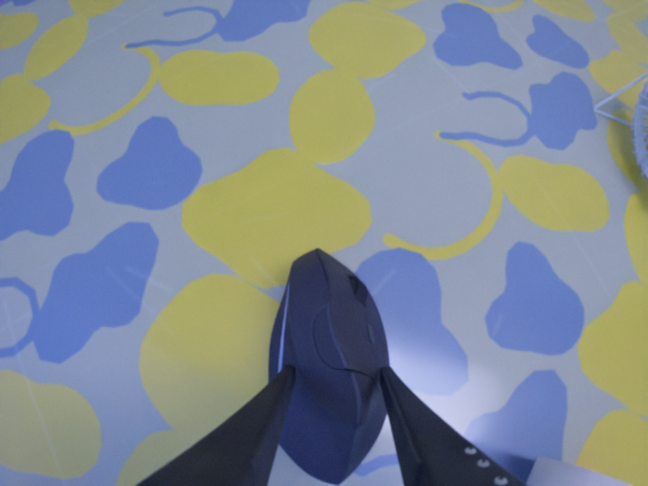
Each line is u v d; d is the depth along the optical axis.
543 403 0.202
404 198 0.243
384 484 0.185
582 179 0.258
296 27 0.293
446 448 0.081
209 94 0.264
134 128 0.252
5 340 0.196
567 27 0.324
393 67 0.282
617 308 0.224
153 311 0.210
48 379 0.191
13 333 0.198
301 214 0.235
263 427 0.095
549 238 0.239
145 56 0.277
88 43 0.282
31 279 0.211
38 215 0.226
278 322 0.201
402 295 0.221
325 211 0.237
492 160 0.257
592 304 0.225
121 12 0.297
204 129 0.253
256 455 0.080
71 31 0.288
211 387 0.198
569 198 0.251
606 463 0.189
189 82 0.268
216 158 0.246
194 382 0.198
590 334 0.218
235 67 0.274
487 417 0.199
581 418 0.199
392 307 0.218
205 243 0.226
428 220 0.238
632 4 0.360
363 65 0.281
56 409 0.186
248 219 0.232
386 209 0.239
